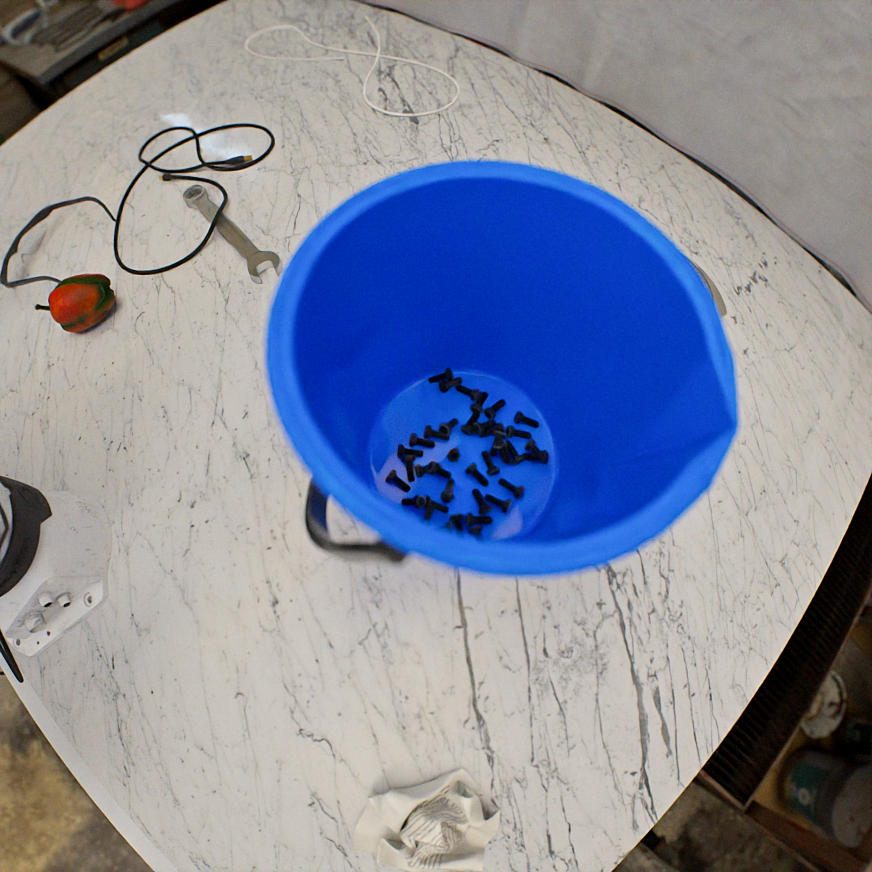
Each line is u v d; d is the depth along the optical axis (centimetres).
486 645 44.3
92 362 52.5
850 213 45.9
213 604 45.7
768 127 46.7
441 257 32.3
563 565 19.6
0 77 99.1
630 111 61.0
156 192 59.2
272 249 55.3
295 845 40.0
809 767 101.6
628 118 135.9
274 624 45.2
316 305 26.1
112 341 53.1
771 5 33.3
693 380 23.9
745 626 43.7
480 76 64.1
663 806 39.8
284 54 67.5
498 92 62.9
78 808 113.3
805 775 100.8
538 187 25.4
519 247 31.0
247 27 71.4
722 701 42.1
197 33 72.0
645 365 29.3
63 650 44.6
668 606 44.6
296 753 42.3
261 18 72.2
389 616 45.2
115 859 109.7
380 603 45.5
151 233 57.1
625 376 32.2
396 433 48.5
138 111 65.3
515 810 40.5
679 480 20.7
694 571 45.3
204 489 48.4
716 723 41.6
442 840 35.9
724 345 21.9
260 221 56.6
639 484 25.8
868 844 54.7
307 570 46.3
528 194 26.2
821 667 94.6
